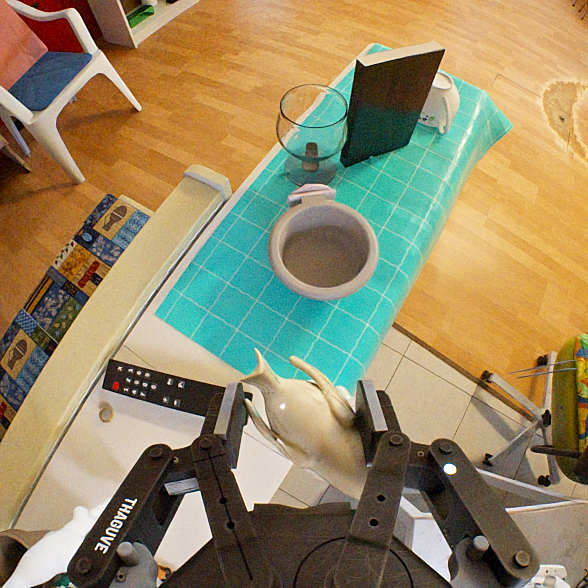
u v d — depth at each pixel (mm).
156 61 1803
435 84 549
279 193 553
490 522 83
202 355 474
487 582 71
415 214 536
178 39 1875
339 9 1978
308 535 87
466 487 96
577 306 1314
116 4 1539
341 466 137
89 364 448
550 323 1291
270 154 579
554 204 1480
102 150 1578
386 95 435
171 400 436
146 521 95
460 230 1422
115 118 1650
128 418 446
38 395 432
